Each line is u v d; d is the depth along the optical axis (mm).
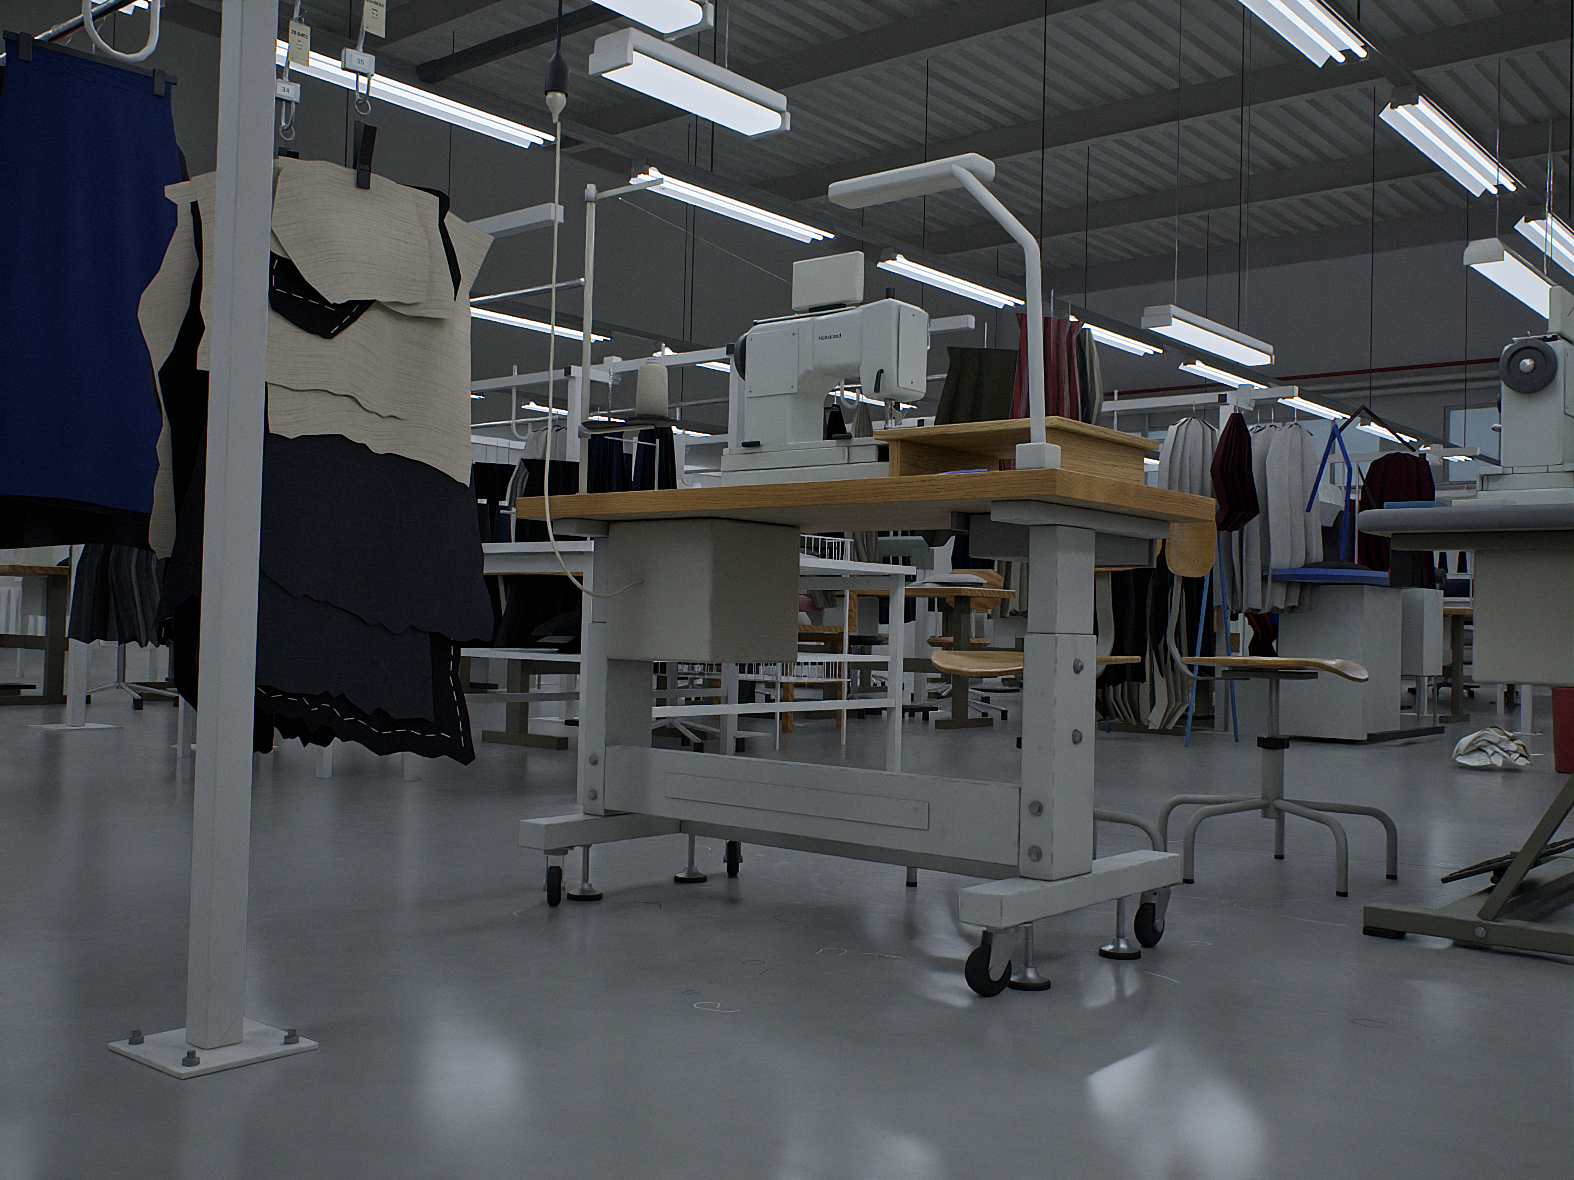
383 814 4096
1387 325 21473
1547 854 2864
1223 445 7481
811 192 19858
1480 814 4741
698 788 2765
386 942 2487
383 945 2464
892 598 5642
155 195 3104
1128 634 7228
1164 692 7555
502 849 3524
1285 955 2559
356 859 3328
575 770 5434
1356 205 20846
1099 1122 1660
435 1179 1443
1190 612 7643
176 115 14290
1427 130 6711
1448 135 6855
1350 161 18759
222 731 1837
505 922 2676
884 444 2677
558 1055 1865
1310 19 5609
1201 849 3809
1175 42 15454
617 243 18735
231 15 1872
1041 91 16947
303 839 3604
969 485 2253
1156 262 23819
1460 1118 1705
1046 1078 1819
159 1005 2055
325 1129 1576
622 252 18801
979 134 18193
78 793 4396
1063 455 2413
